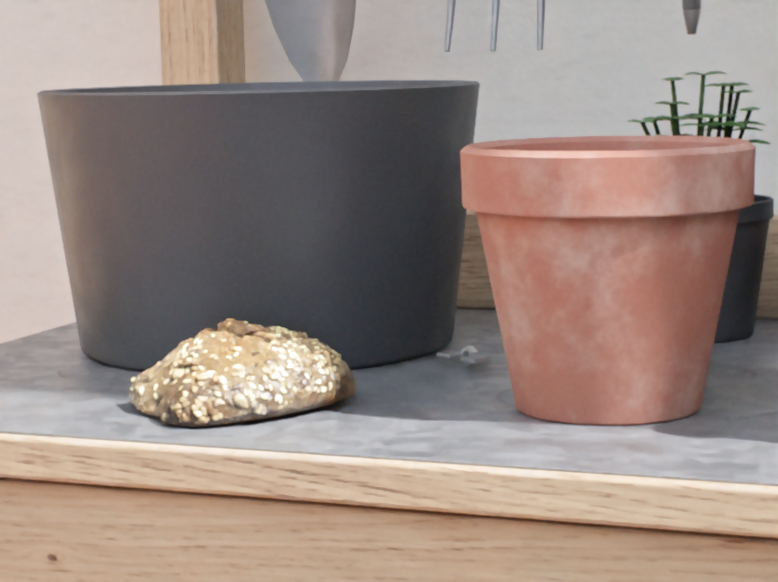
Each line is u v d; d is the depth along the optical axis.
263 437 0.857
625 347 0.851
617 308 0.845
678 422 0.871
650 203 0.824
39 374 1.040
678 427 0.859
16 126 1.500
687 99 1.291
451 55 1.352
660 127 1.301
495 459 0.801
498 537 0.806
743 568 0.767
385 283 1.029
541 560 0.800
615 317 0.847
